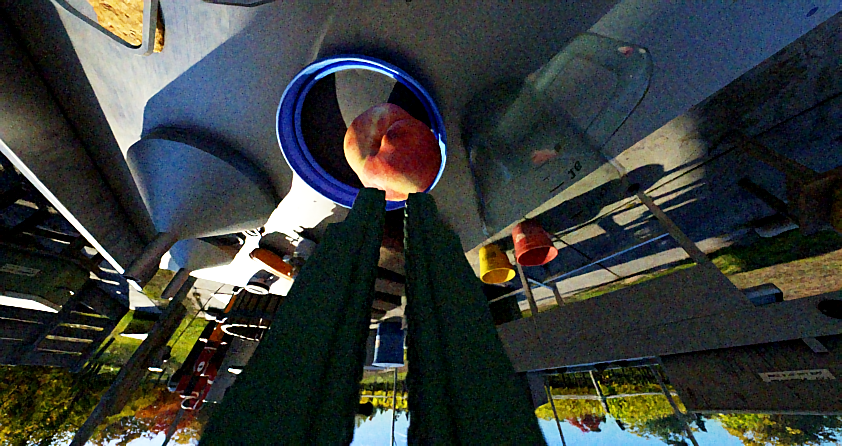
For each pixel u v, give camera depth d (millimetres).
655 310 1092
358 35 178
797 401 697
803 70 861
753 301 1033
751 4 156
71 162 251
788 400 711
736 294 896
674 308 1038
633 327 1140
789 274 2394
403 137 167
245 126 240
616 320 1212
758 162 1222
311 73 190
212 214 261
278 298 948
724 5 157
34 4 159
